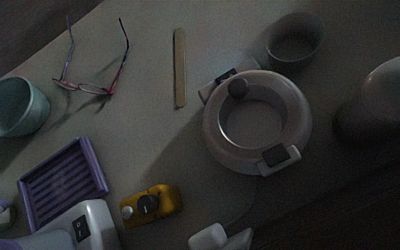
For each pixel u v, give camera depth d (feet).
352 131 0.792
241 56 1.138
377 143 0.830
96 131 1.330
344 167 0.900
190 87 1.194
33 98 1.331
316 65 1.015
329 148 0.930
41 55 1.613
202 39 1.232
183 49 1.249
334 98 0.964
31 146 1.462
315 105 0.981
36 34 5.669
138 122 1.251
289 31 1.043
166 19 1.339
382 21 0.973
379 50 0.953
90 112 1.374
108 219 1.101
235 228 0.977
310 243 0.536
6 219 1.320
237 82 0.731
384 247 0.497
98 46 1.467
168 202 0.906
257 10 1.163
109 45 1.439
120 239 1.137
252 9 1.173
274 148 0.735
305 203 0.910
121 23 1.311
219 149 0.827
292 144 0.753
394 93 0.584
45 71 1.569
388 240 0.498
